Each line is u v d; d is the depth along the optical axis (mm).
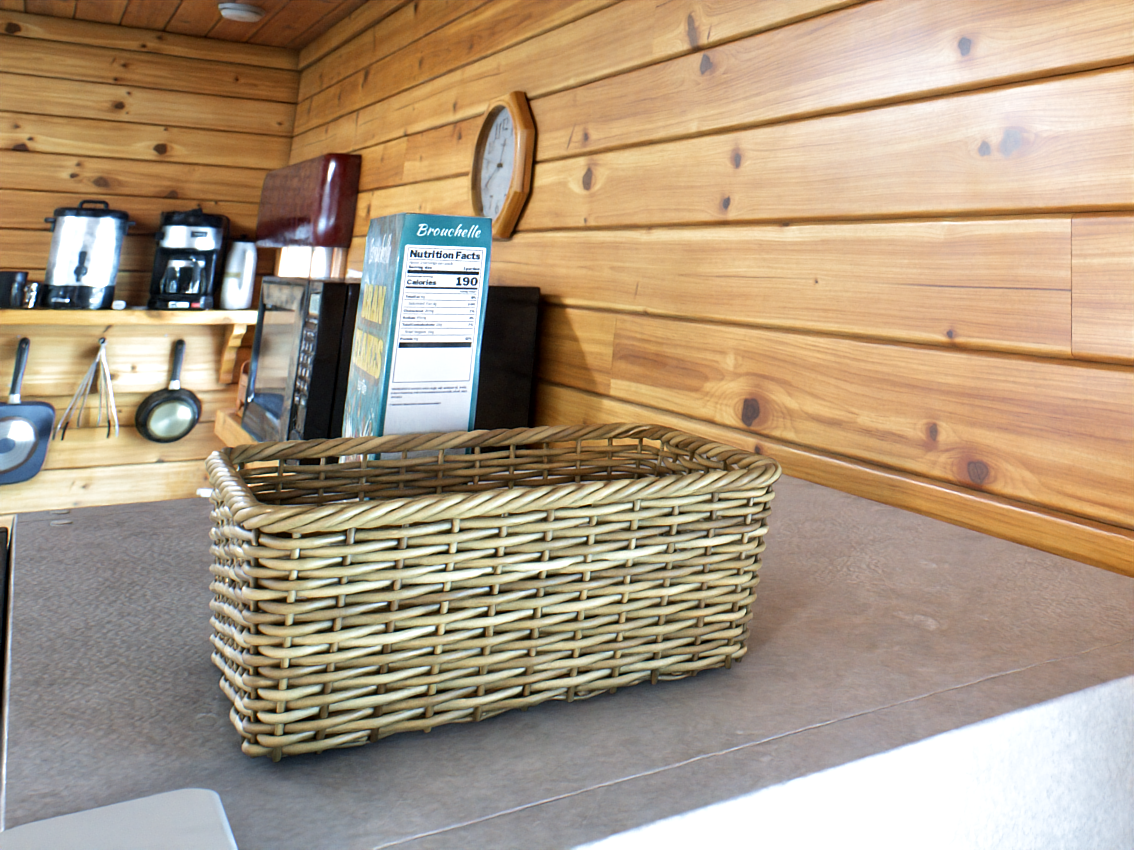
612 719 518
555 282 1855
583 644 531
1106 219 924
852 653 618
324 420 1596
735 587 585
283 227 3397
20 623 624
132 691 532
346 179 3073
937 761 508
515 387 1774
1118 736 583
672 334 1500
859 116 1229
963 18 1111
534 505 516
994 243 1027
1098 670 604
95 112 3694
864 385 1150
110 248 3519
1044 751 549
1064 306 947
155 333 3697
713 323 1423
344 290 1636
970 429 1016
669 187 1573
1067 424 925
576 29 1952
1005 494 971
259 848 395
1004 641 647
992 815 523
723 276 1414
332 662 467
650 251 1590
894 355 1119
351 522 470
